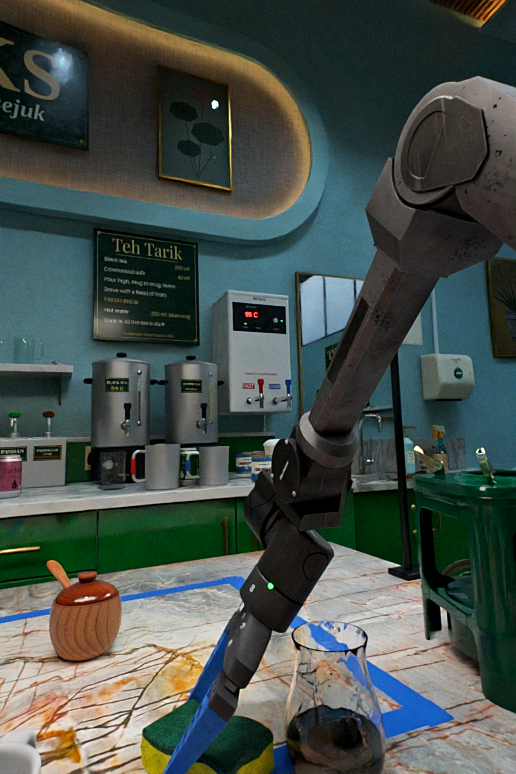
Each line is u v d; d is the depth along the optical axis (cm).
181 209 216.8
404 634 70.9
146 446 147.6
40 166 200.7
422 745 46.4
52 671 63.2
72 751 47.4
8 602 91.9
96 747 47.6
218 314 213.2
